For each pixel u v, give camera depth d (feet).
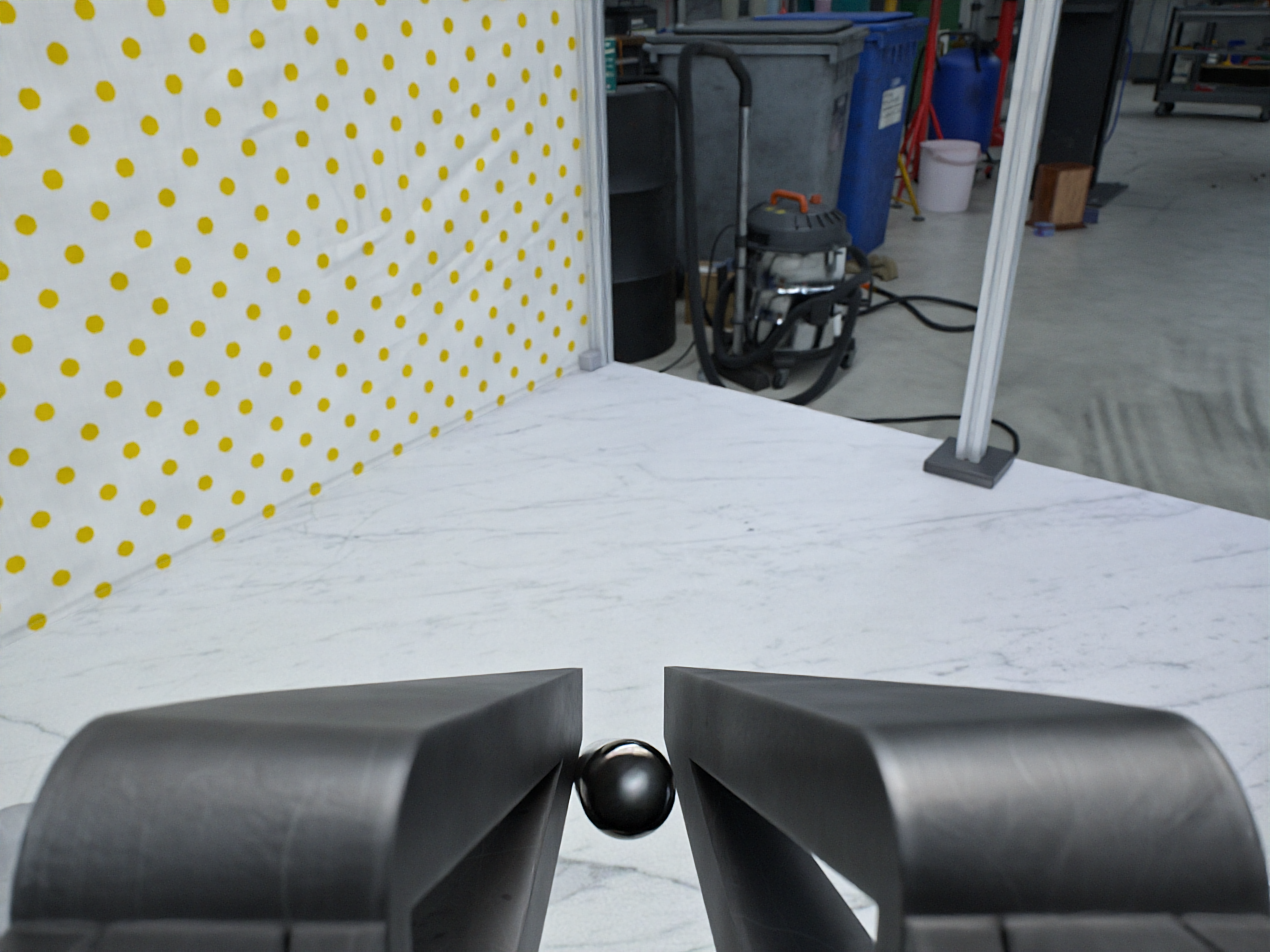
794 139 11.532
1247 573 2.238
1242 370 10.391
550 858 0.337
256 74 2.217
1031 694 0.227
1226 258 14.311
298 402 2.550
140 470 2.241
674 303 11.320
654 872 1.530
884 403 9.821
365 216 2.567
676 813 1.637
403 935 0.169
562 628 2.109
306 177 2.393
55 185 1.936
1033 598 2.169
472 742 0.216
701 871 0.339
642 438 2.965
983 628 2.075
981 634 2.056
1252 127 25.435
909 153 17.694
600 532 2.470
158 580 2.317
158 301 2.170
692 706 0.349
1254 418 9.297
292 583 2.292
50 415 2.045
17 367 1.968
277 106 2.280
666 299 11.017
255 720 0.183
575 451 2.895
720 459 2.825
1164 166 20.863
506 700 0.252
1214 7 25.668
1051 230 15.663
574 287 3.362
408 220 2.689
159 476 2.284
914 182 19.927
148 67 2.021
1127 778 0.169
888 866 0.167
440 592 2.244
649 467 2.789
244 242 2.303
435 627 2.123
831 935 0.286
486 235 2.949
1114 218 16.715
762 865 0.311
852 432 2.969
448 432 3.037
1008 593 2.188
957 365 10.712
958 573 2.265
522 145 2.973
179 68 2.073
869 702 0.223
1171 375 10.311
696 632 2.085
